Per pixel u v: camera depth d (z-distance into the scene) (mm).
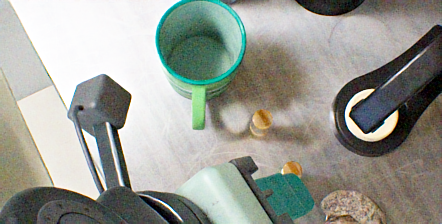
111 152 455
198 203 454
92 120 462
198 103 860
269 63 964
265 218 460
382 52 971
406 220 936
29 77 1810
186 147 943
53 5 969
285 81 961
